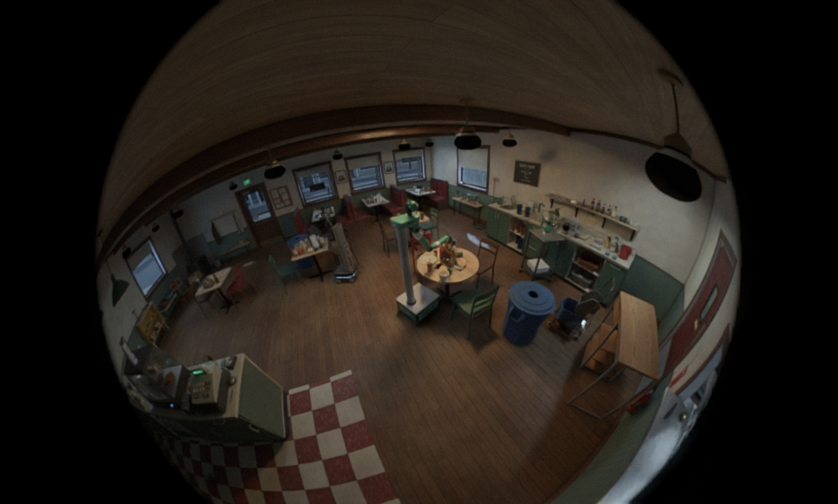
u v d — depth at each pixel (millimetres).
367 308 3159
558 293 2957
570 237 2824
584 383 1622
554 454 1086
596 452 857
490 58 562
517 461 1148
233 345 2441
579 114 1342
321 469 1166
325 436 1491
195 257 4511
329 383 2053
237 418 924
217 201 4368
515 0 176
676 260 1407
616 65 275
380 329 2768
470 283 3468
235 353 2307
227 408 912
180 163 775
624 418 943
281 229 5851
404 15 287
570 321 2173
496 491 934
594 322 2301
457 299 2544
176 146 485
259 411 1214
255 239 5526
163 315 2473
